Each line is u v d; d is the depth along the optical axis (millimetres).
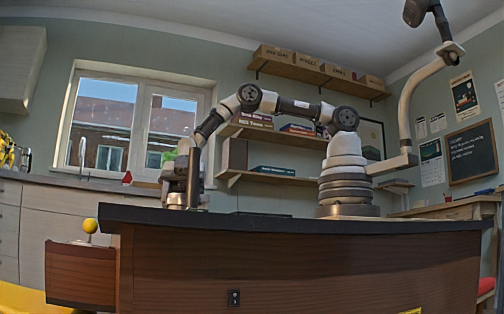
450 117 2774
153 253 426
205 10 2671
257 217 457
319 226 490
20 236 1591
